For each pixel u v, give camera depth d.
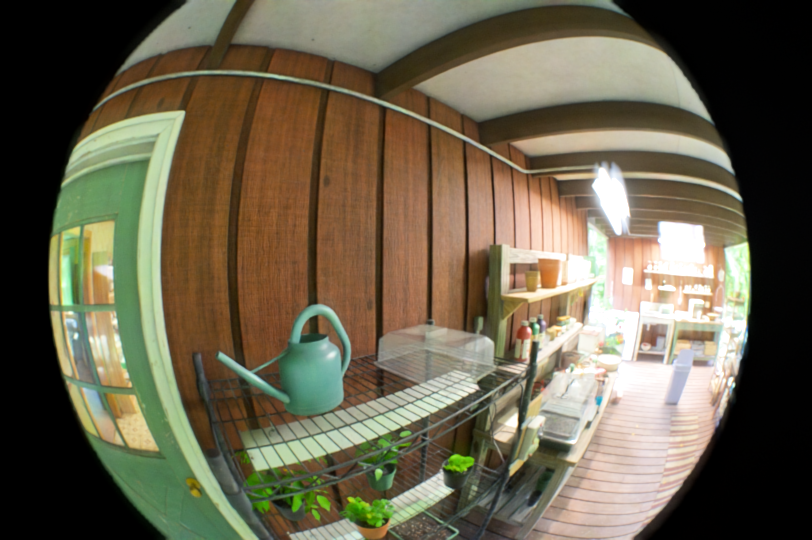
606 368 1.740
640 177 1.385
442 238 1.079
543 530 0.957
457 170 1.123
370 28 0.549
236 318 0.628
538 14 0.331
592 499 1.061
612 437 1.794
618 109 0.655
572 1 0.206
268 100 0.604
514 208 1.466
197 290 0.548
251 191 0.622
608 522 0.650
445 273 1.101
